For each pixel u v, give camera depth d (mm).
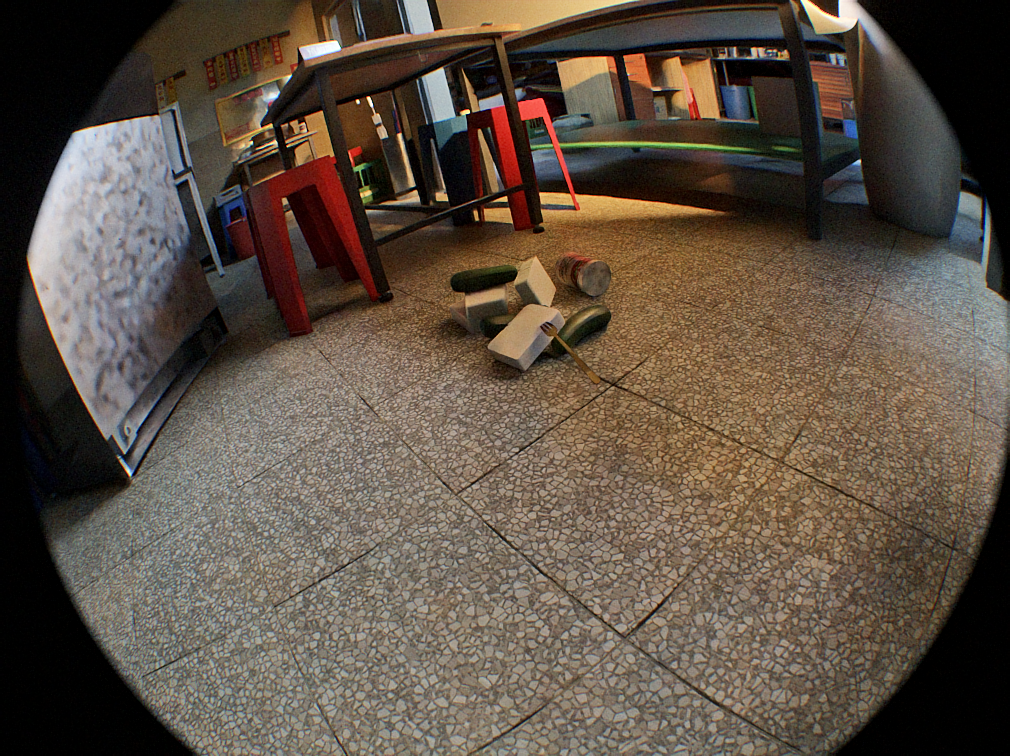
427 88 2537
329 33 3245
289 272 1154
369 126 3450
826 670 275
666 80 3754
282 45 3206
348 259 1507
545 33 1441
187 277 1173
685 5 967
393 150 2709
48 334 548
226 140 3289
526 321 866
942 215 933
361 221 1155
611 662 369
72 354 620
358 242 1267
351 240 1234
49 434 662
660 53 3301
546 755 293
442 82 2578
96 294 724
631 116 2701
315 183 1119
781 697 274
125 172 819
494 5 1501
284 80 1204
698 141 1437
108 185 746
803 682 277
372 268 1223
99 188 707
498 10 1506
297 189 1096
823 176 1016
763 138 1443
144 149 901
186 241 1176
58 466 714
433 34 1006
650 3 1041
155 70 2426
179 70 2617
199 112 2982
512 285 1186
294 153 3715
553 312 841
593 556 485
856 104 1059
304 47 850
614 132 2038
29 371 569
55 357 577
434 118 2652
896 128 895
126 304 851
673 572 440
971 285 717
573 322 859
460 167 1767
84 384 654
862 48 833
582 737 304
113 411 749
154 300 985
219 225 3577
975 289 697
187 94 2806
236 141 3353
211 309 1306
